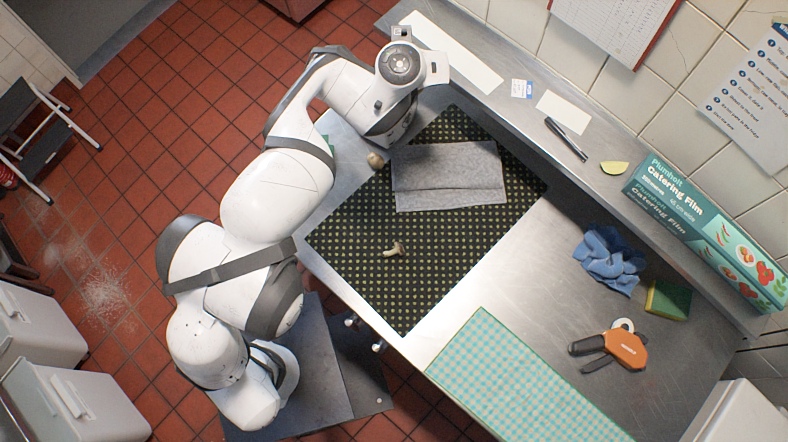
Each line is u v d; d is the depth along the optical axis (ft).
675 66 2.734
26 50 6.818
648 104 3.187
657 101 3.094
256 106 7.995
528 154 4.512
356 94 2.702
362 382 6.643
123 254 7.352
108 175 7.769
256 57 8.286
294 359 4.003
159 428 6.558
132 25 8.686
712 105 2.698
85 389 5.479
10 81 6.919
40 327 5.663
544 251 4.244
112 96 8.235
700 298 4.046
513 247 4.267
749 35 2.130
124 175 7.751
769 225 2.993
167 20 8.676
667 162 3.475
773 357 4.034
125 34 8.631
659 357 3.921
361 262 4.269
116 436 5.278
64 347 5.992
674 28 2.520
